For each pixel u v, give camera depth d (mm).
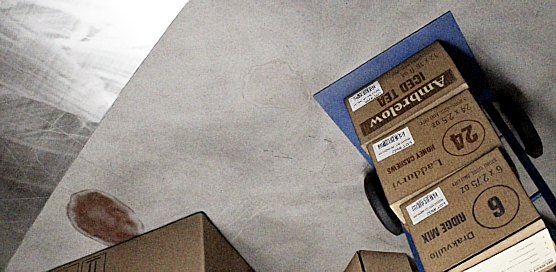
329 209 1679
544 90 1491
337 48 1301
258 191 1580
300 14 1227
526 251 928
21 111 239
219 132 1415
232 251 1697
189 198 1557
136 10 217
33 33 215
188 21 1195
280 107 1392
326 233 1754
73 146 258
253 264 1806
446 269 940
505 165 991
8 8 206
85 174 1440
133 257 1563
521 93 1485
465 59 1369
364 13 1249
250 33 1240
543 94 1501
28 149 254
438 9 1268
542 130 1599
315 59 1313
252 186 1563
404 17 1271
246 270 1748
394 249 1873
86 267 1614
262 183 1561
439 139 1132
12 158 256
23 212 282
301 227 1715
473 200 990
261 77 1324
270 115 1404
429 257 975
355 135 1484
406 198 1087
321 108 1414
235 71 1301
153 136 1391
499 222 927
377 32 1288
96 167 1429
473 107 1135
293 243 1763
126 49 228
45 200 278
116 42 225
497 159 1010
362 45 1306
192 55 1254
